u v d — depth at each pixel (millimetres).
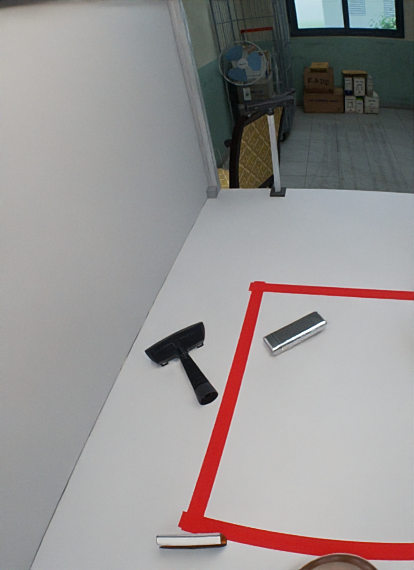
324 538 453
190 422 682
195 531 508
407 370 651
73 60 556
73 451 638
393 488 483
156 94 888
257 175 1674
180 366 794
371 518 456
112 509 559
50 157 548
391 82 3757
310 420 630
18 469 487
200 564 460
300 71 4125
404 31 3187
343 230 1043
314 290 884
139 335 890
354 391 652
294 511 504
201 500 553
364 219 1065
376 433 572
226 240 1120
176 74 995
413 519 428
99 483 604
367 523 451
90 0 557
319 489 523
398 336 720
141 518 540
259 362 759
